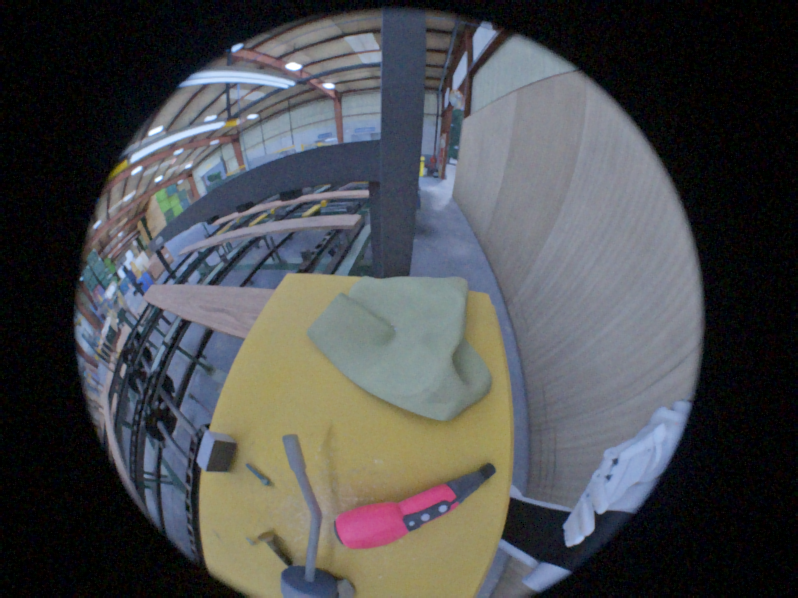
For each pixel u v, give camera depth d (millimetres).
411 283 249
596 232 452
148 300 560
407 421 173
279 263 1189
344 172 421
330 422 169
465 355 213
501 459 135
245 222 1243
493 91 871
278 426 159
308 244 2319
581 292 639
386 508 93
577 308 674
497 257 1834
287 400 180
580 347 621
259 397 177
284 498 104
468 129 2190
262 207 1368
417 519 82
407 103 116
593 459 263
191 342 1248
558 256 832
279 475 121
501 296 1701
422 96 104
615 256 351
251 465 120
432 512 86
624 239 264
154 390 256
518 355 1271
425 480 131
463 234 2571
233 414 156
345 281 307
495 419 167
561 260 805
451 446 153
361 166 404
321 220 898
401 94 104
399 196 242
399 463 144
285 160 371
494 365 211
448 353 160
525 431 881
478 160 2083
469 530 83
